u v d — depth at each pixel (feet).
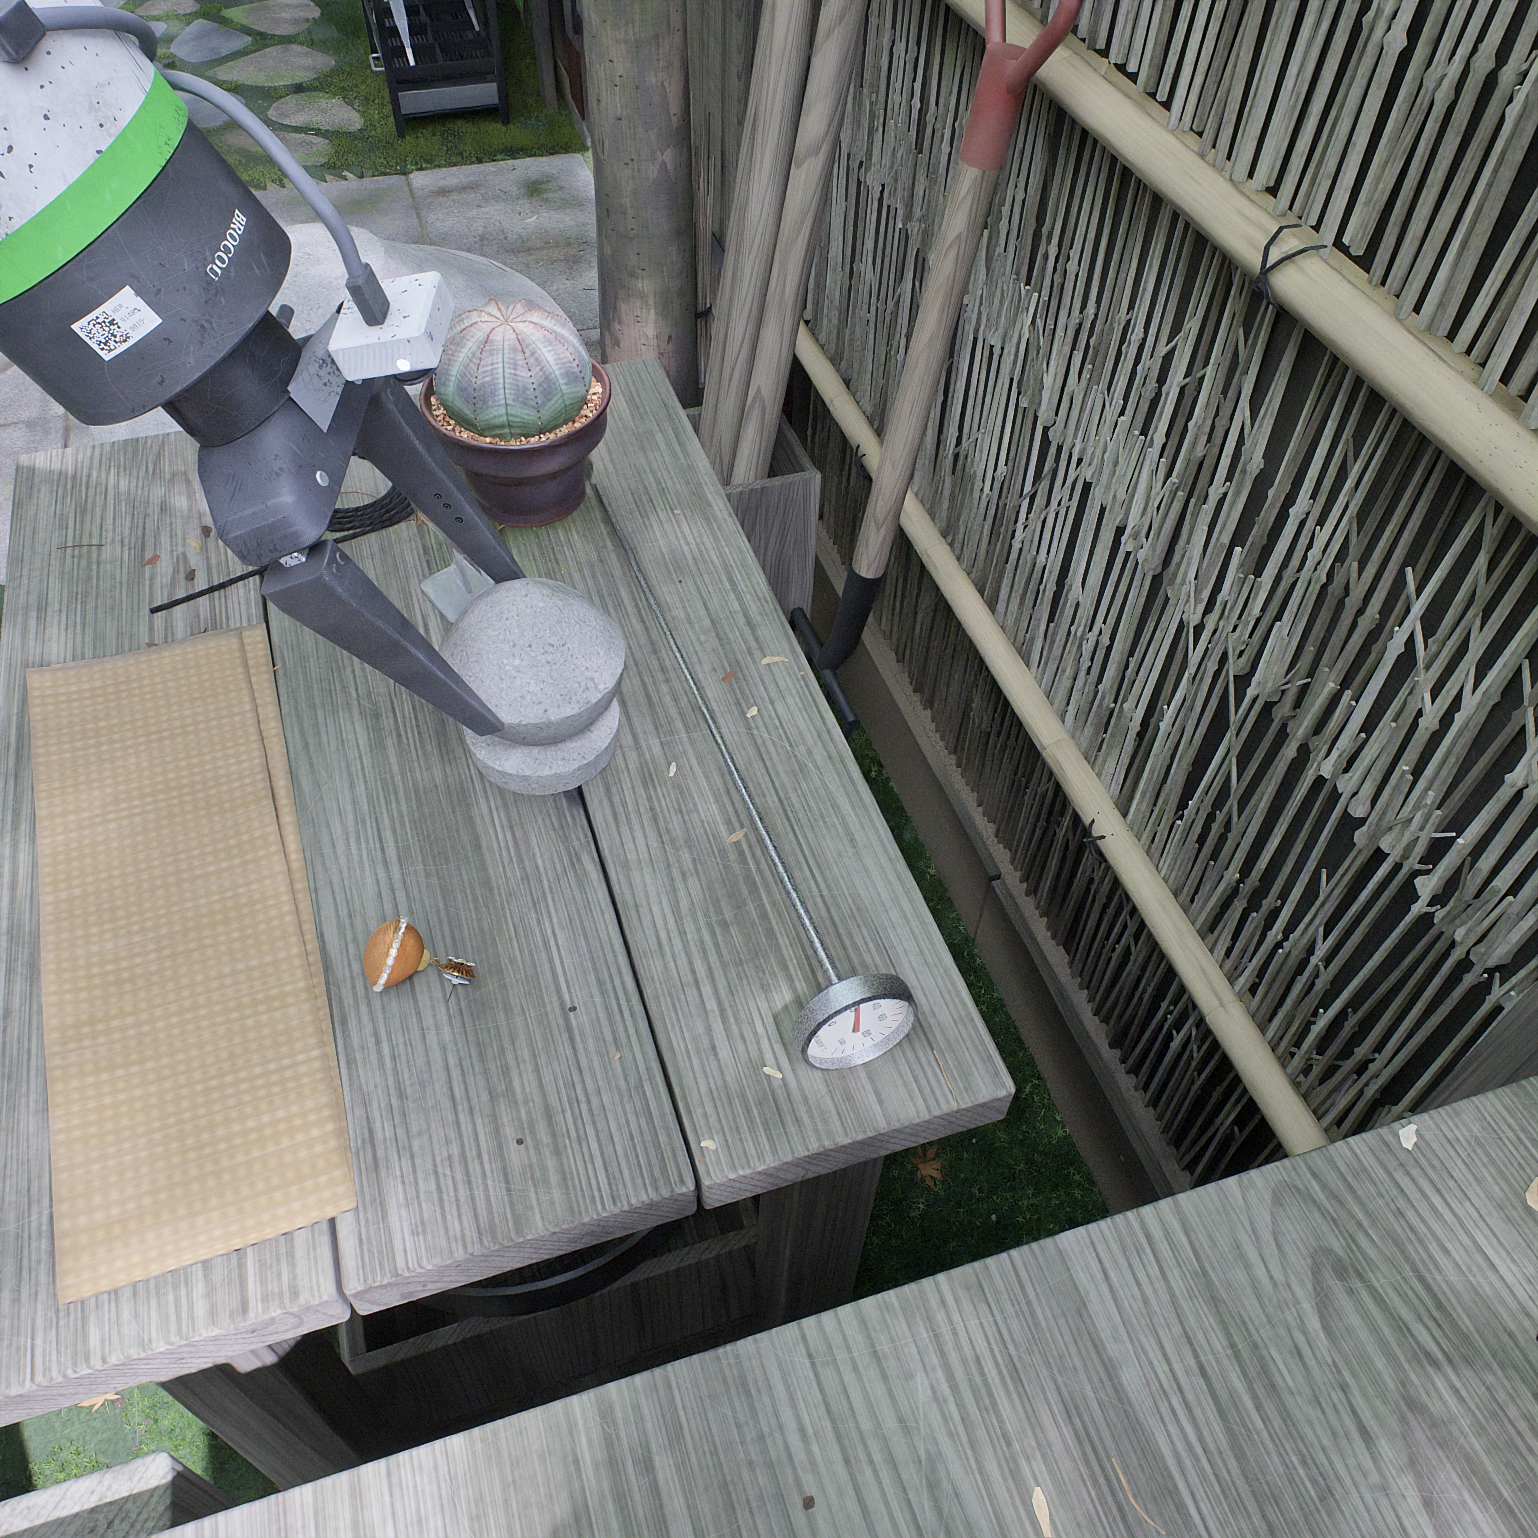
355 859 1.979
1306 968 3.139
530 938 1.891
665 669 2.263
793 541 4.646
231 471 1.536
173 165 1.311
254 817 2.004
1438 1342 1.294
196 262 1.339
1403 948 2.840
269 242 1.424
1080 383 3.552
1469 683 2.465
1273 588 2.997
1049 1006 4.272
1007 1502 1.193
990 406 4.187
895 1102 1.734
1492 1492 1.206
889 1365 1.269
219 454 1.543
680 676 2.252
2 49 1.136
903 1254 4.069
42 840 1.980
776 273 3.934
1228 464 3.040
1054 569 3.908
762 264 4.013
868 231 4.753
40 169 1.212
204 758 2.094
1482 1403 1.257
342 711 2.180
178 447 2.653
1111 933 4.194
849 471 5.583
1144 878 3.672
